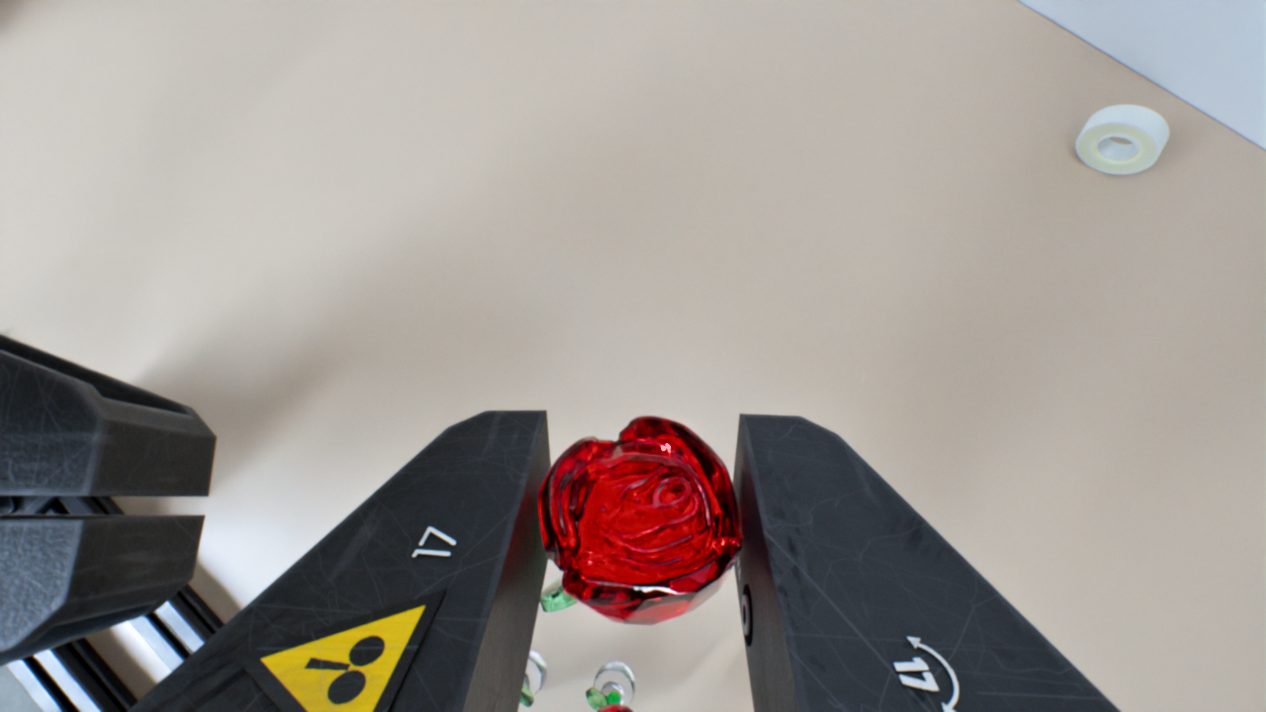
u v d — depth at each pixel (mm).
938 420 491
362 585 70
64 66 602
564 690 455
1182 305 506
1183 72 532
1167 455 479
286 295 537
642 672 456
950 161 544
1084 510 471
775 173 547
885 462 485
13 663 444
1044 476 478
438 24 598
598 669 457
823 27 581
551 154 560
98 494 81
